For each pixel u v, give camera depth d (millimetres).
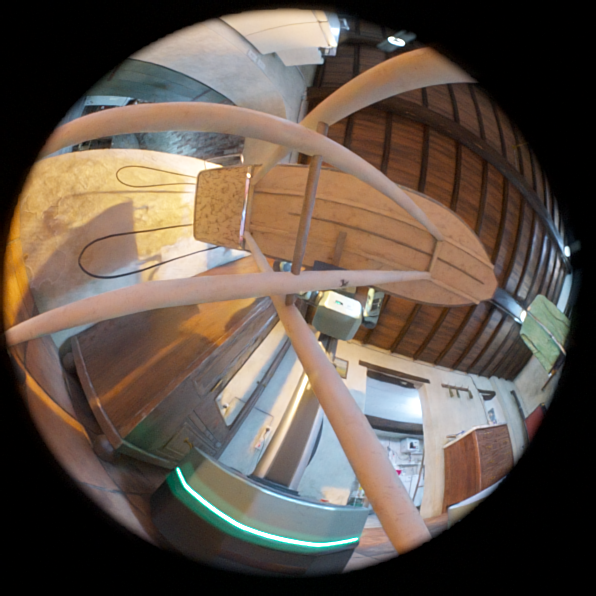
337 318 922
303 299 1106
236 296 128
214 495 116
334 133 1392
